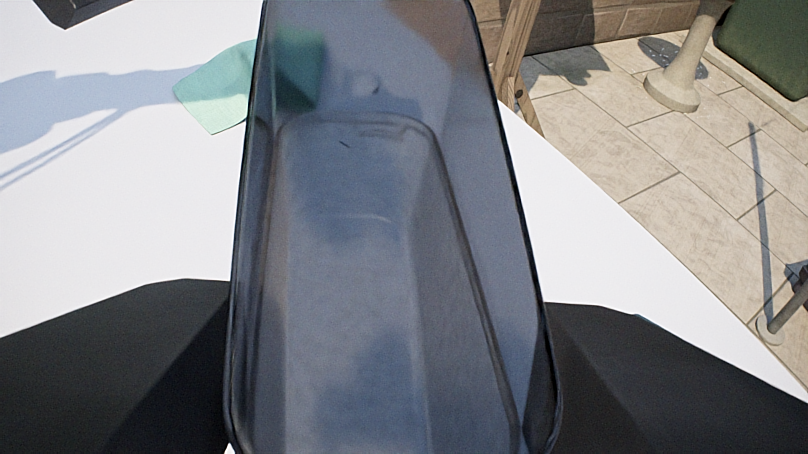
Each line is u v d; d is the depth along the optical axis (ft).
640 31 10.263
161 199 1.288
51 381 0.184
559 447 0.268
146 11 1.902
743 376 0.229
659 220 6.446
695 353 0.255
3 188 1.221
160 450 0.197
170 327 0.244
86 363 0.201
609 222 1.500
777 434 0.178
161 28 1.828
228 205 1.311
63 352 0.207
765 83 9.911
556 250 1.390
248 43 1.627
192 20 1.893
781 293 5.955
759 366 1.232
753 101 9.530
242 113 1.534
